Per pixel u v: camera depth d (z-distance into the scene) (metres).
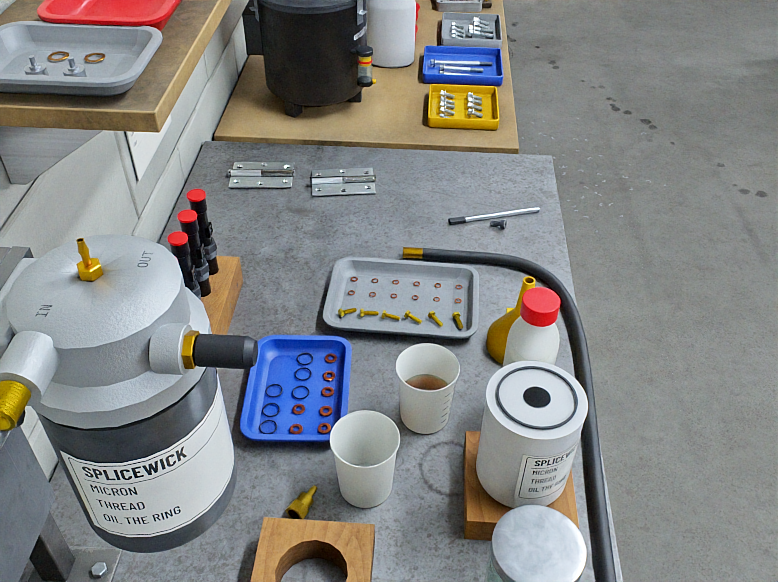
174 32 0.668
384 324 1.002
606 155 2.969
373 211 1.187
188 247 0.878
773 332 2.266
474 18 1.721
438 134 1.395
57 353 0.336
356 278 1.066
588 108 3.237
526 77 3.437
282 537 0.741
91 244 0.373
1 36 0.622
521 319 0.796
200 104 1.317
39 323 0.337
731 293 2.391
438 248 1.122
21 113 0.575
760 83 3.415
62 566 0.727
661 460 1.929
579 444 0.867
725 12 3.988
